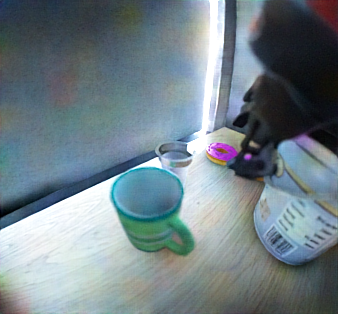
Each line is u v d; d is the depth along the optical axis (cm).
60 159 28.2
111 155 38.4
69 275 14.2
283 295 10.7
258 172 13.3
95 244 19.9
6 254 12.3
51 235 19.2
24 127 19.6
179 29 33.8
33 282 10.9
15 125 18.0
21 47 12.4
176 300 13.4
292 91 7.3
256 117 15.2
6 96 14.5
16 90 15.6
